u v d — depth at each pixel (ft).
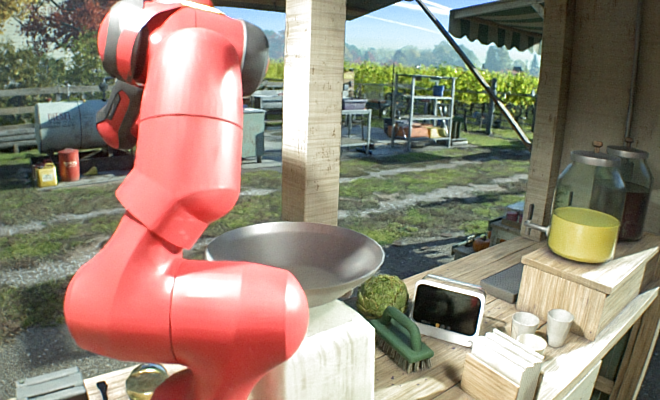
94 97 42.375
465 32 8.893
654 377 7.232
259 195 18.287
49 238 12.606
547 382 2.862
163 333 1.347
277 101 38.344
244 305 1.382
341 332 2.230
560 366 3.035
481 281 4.210
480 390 2.670
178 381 1.589
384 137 36.857
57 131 19.938
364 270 2.303
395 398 2.735
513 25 9.296
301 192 3.139
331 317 2.316
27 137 26.568
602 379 5.234
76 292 1.365
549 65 5.165
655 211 4.642
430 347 3.304
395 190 19.981
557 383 2.845
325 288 1.893
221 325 1.359
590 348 3.243
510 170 25.918
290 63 3.044
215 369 1.394
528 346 3.029
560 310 3.363
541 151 5.426
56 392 1.616
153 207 1.375
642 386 7.009
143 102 1.486
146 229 1.369
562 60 5.029
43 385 1.641
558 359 3.121
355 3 6.938
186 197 1.394
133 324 1.338
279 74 67.107
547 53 5.158
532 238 5.676
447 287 3.353
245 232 2.555
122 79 1.712
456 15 8.534
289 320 1.414
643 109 4.603
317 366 2.113
